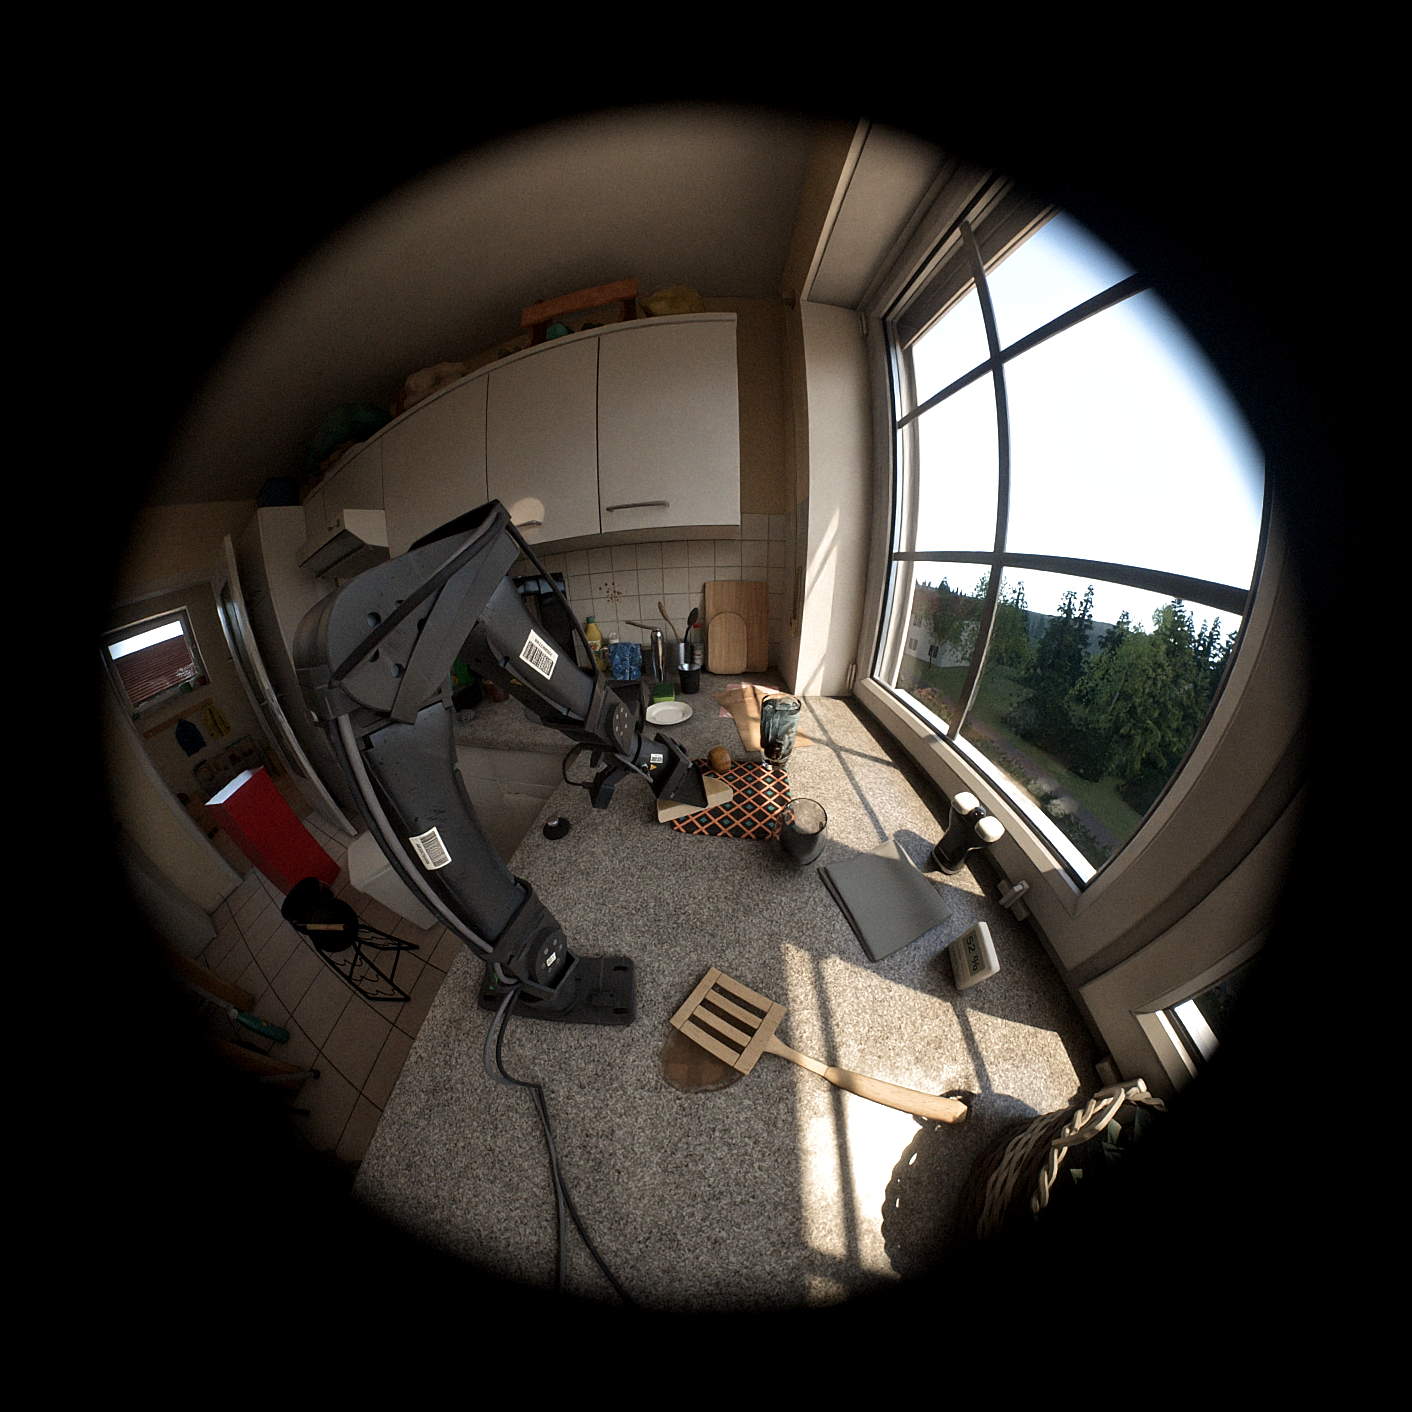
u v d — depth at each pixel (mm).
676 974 246
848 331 388
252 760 999
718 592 1052
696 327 415
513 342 547
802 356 471
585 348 436
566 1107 104
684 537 928
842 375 469
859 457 584
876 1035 161
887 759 592
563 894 329
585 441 582
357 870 546
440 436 516
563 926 287
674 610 1115
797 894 334
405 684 85
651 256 297
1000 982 160
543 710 242
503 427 537
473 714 792
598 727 290
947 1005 164
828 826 438
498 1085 104
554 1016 180
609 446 592
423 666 93
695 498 661
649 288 441
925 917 263
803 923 296
